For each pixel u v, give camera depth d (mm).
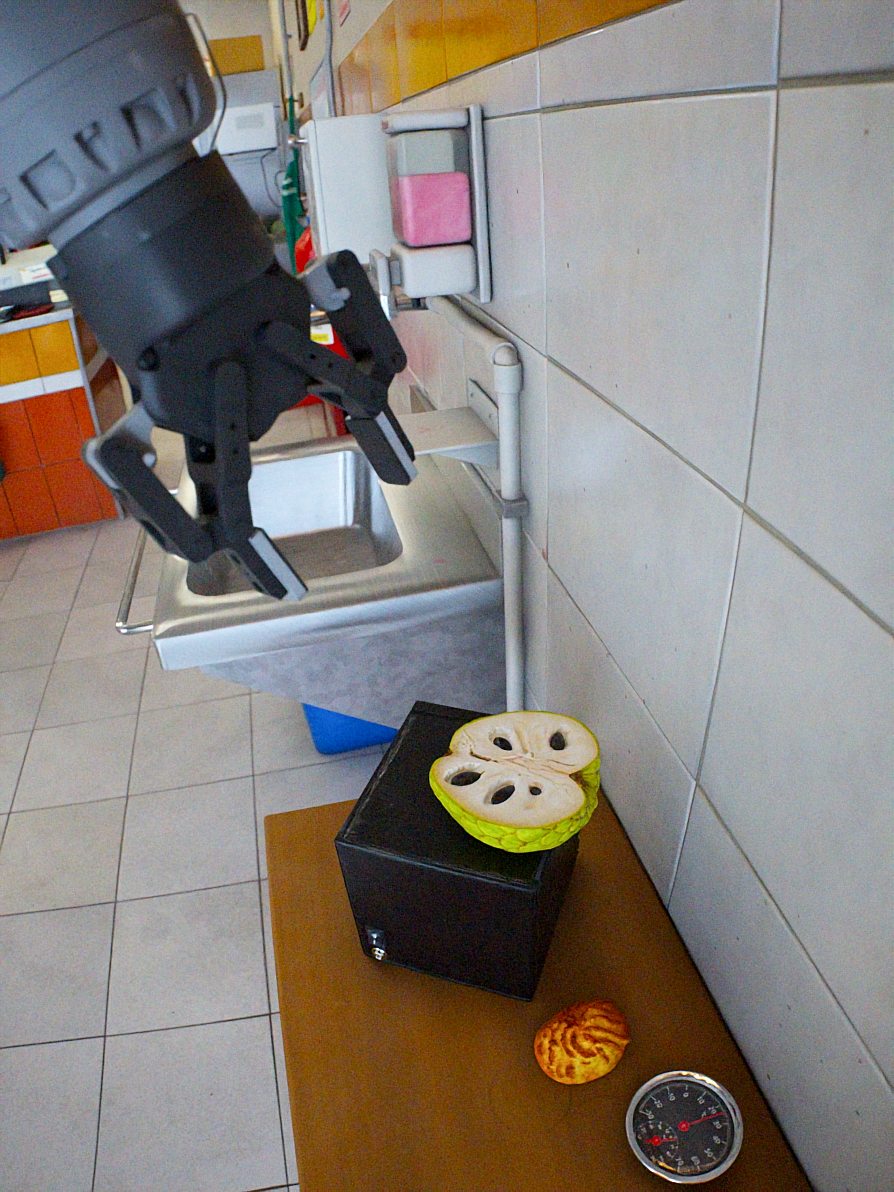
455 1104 442
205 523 285
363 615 866
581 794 427
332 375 300
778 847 391
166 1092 1136
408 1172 403
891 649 283
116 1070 1168
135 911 1476
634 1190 383
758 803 409
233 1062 1190
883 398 262
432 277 728
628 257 448
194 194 226
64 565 2816
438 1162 408
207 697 2086
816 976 360
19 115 181
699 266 371
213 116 233
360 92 1356
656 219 402
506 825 411
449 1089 451
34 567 2822
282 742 1917
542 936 479
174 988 1320
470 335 777
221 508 284
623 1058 460
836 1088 345
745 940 439
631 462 508
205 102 219
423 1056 473
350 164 1139
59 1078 1148
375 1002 511
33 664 2262
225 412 271
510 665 878
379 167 1151
